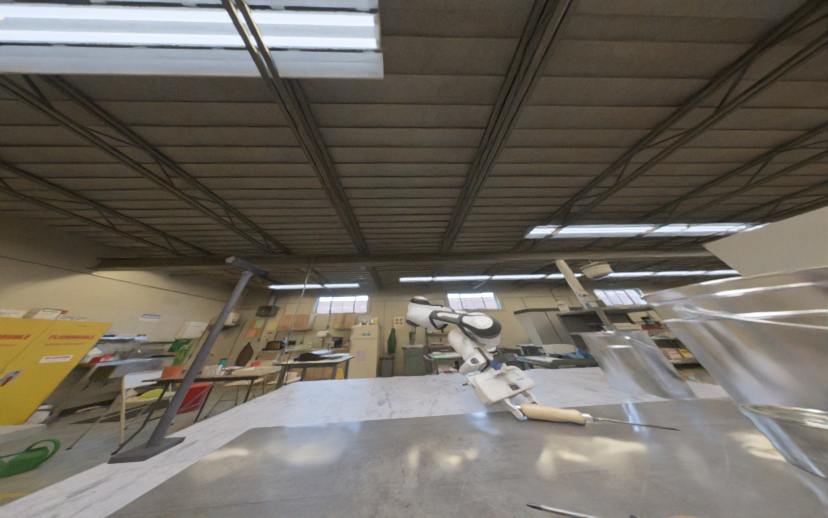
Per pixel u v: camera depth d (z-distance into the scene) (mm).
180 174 1646
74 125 1084
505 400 398
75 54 847
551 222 2586
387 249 3210
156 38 796
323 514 190
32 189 1805
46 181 1683
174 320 3568
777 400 315
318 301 5213
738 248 986
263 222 2419
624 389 533
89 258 2626
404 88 1165
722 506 184
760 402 333
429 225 2607
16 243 2131
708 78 1167
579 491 207
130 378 1891
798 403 297
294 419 424
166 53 854
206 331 4136
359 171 1731
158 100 1183
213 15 746
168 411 338
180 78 1068
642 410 408
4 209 2047
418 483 226
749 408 267
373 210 2222
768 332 322
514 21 930
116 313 2851
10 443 1690
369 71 919
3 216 2068
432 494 209
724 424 338
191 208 2123
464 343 558
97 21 762
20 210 2054
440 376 828
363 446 308
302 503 203
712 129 1458
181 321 3679
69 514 200
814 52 894
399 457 276
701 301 390
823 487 201
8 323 1880
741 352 346
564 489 210
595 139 1515
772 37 972
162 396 1726
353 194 2003
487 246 3224
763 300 330
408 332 4683
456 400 513
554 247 3411
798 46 1026
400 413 438
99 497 222
